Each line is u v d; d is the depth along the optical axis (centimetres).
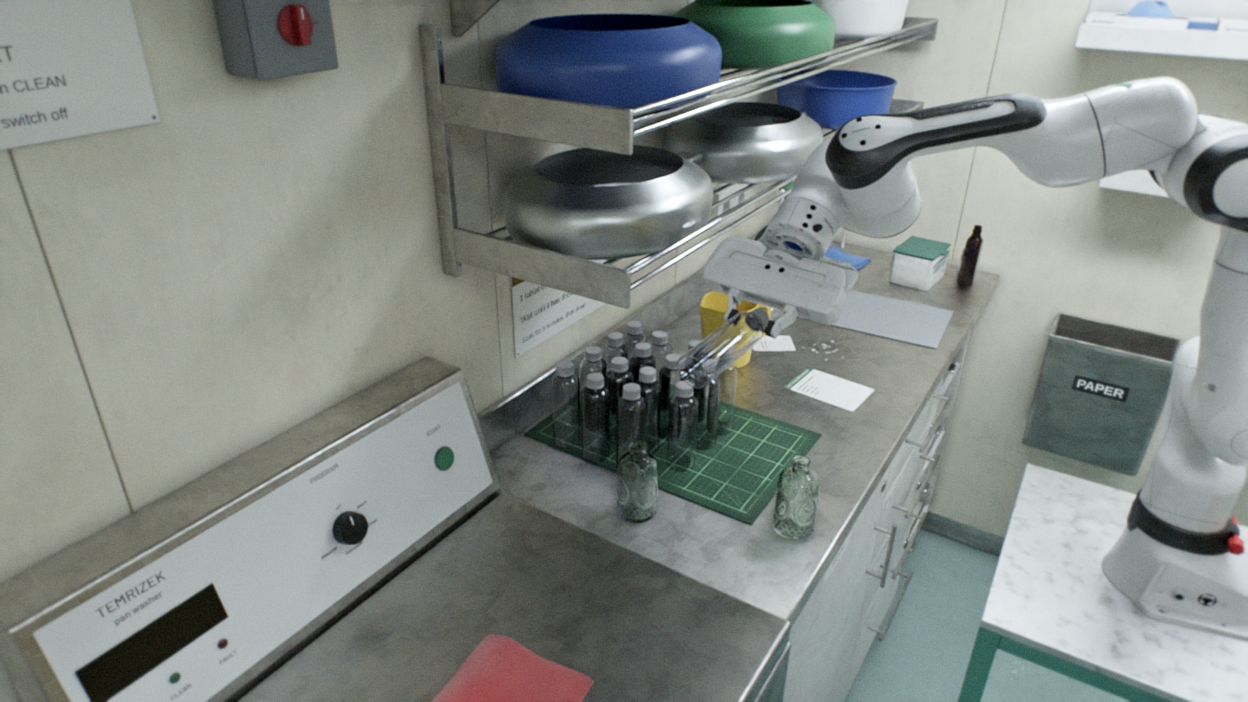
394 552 108.1
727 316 110.2
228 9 80.7
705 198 118.9
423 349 121.5
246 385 97.0
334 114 97.6
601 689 92.0
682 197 114.2
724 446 142.3
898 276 208.3
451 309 124.5
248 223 91.7
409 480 110.4
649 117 104.6
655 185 113.2
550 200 110.0
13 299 73.8
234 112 87.0
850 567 149.4
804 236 110.4
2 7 67.3
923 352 175.9
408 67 105.3
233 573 90.5
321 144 97.2
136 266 82.4
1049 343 201.6
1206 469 112.4
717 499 129.0
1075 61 189.7
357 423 105.0
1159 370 190.1
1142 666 110.8
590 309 158.2
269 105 90.2
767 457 139.5
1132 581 121.7
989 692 204.7
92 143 76.0
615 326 167.2
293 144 94.0
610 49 99.7
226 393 95.0
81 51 73.0
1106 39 173.6
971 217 215.8
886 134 100.2
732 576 114.0
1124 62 184.6
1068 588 123.9
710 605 103.7
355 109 100.0
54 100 72.2
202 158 85.3
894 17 178.8
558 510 126.4
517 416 144.2
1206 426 103.3
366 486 104.8
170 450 90.8
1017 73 197.1
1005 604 120.8
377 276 110.1
